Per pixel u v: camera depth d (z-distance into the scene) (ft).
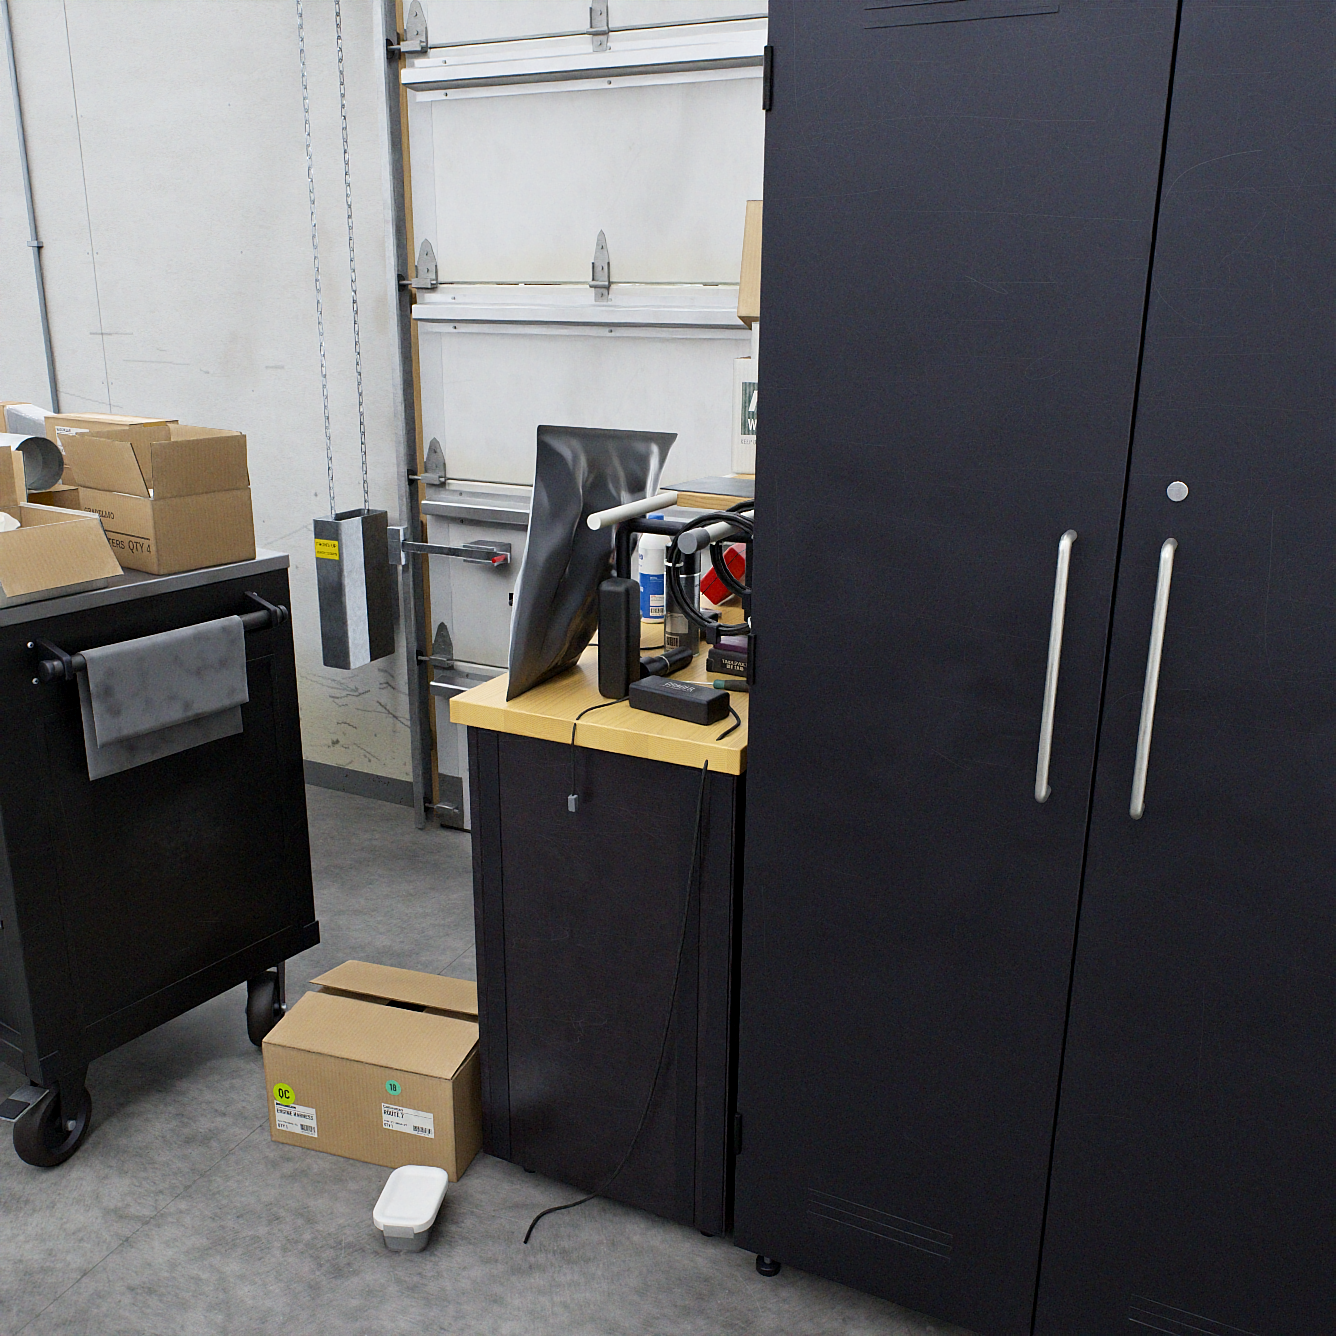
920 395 4.893
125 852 7.158
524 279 10.138
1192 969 4.981
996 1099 5.512
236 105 11.303
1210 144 4.248
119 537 7.268
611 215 9.665
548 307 9.896
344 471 11.798
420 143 10.247
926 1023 5.572
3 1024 7.244
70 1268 6.519
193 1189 7.105
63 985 6.965
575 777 6.272
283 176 11.268
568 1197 7.074
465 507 10.719
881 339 4.906
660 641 7.574
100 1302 6.302
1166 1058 5.120
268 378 11.926
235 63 11.194
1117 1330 5.531
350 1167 7.299
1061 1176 5.465
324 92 10.857
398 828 11.968
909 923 5.486
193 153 11.654
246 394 12.096
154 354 12.497
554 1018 6.733
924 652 5.147
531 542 6.155
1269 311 4.294
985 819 5.210
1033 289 4.613
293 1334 6.120
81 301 12.760
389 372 11.287
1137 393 4.962
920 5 4.543
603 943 6.456
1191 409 4.478
